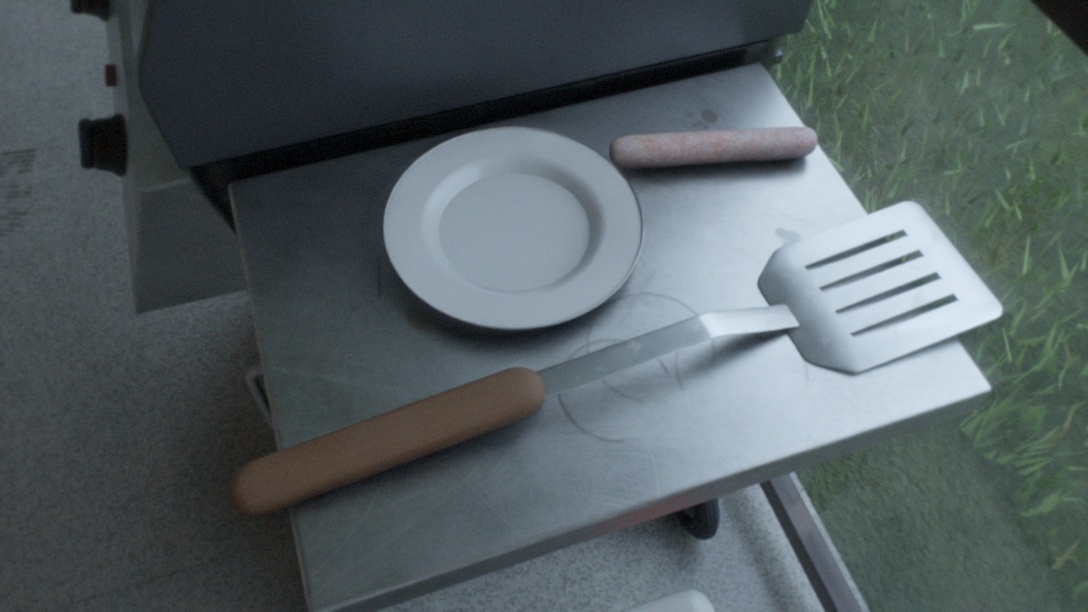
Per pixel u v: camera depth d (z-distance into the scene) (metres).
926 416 0.495
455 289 0.514
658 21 0.598
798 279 0.534
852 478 1.404
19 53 1.930
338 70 0.543
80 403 1.448
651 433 0.478
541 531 0.446
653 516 0.475
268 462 0.448
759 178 0.586
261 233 0.551
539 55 0.587
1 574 1.287
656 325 0.518
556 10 0.562
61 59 1.922
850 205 0.574
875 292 0.526
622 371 0.500
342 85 0.553
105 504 1.351
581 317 0.520
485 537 0.443
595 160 0.574
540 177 0.576
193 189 0.583
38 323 1.534
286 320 0.515
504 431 0.477
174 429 1.425
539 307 0.508
